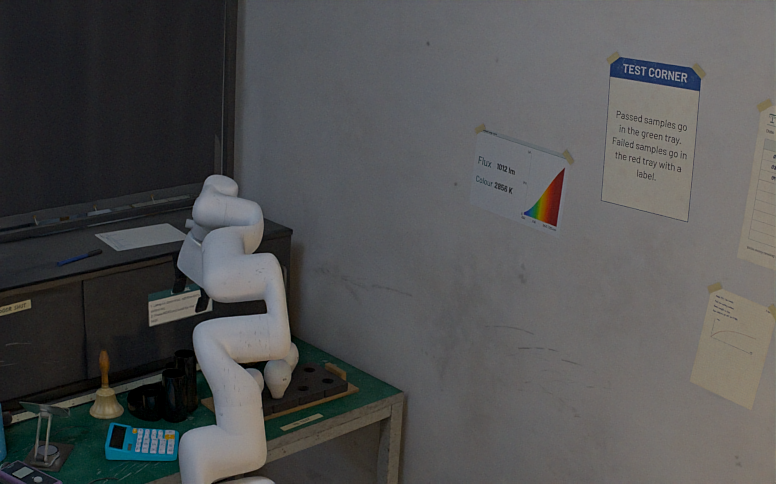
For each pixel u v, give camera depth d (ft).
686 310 6.442
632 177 6.581
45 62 7.922
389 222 8.371
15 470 6.595
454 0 7.450
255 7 9.204
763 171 5.868
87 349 7.731
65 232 8.464
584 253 6.981
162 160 8.980
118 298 7.825
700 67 6.071
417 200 8.092
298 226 9.262
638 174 6.542
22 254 7.869
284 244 8.887
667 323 6.567
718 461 6.418
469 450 8.130
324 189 8.906
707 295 6.307
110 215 8.705
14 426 7.367
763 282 5.993
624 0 6.386
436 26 7.627
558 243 7.135
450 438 8.269
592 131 6.761
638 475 6.925
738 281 6.123
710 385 6.380
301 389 8.209
